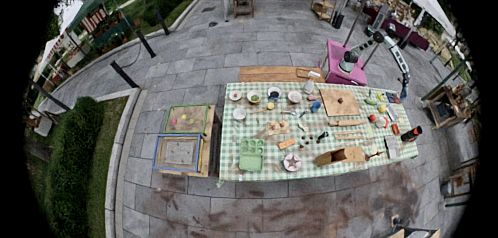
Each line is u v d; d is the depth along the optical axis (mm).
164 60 2559
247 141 972
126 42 3240
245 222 1343
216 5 3769
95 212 1139
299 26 2873
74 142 1148
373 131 964
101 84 2580
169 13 3748
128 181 1532
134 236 1180
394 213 1132
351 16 3462
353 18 3392
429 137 1508
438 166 1213
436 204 910
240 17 3155
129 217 1299
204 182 1548
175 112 1431
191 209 1409
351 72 1377
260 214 1376
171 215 1367
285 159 878
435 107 1503
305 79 1550
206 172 1159
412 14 2164
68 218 653
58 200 608
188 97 2074
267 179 878
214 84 2150
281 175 884
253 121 1055
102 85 2549
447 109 1306
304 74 1580
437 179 1115
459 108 863
